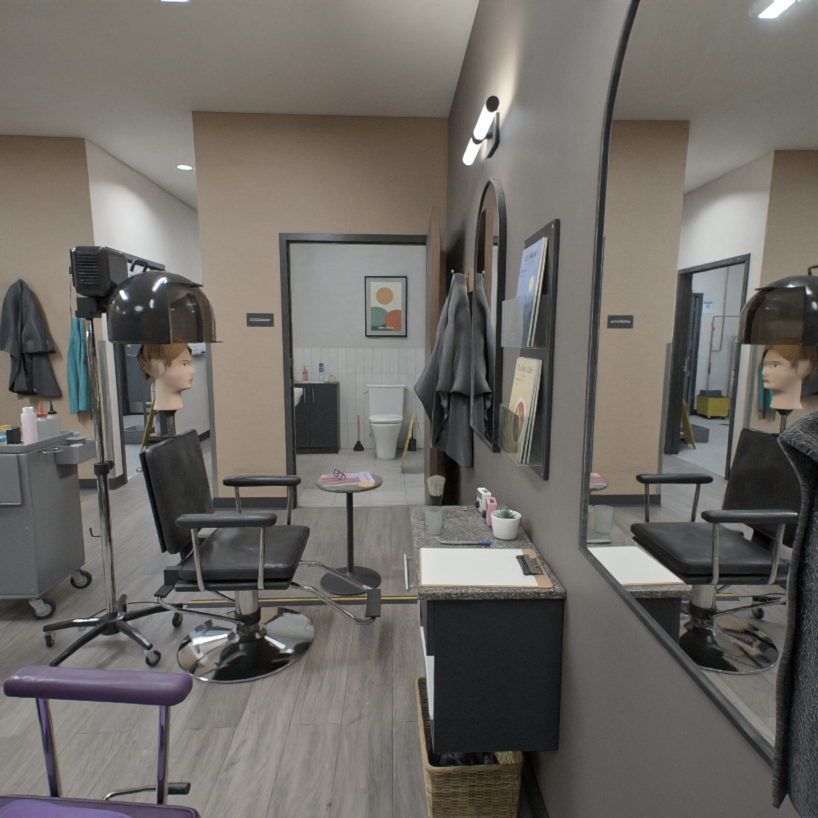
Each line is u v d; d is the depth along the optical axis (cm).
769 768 59.5
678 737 77.8
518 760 151.8
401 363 633.9
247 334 398.1
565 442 126.0
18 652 231.8
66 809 97.9
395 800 158.1
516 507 175.2
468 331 263.4
